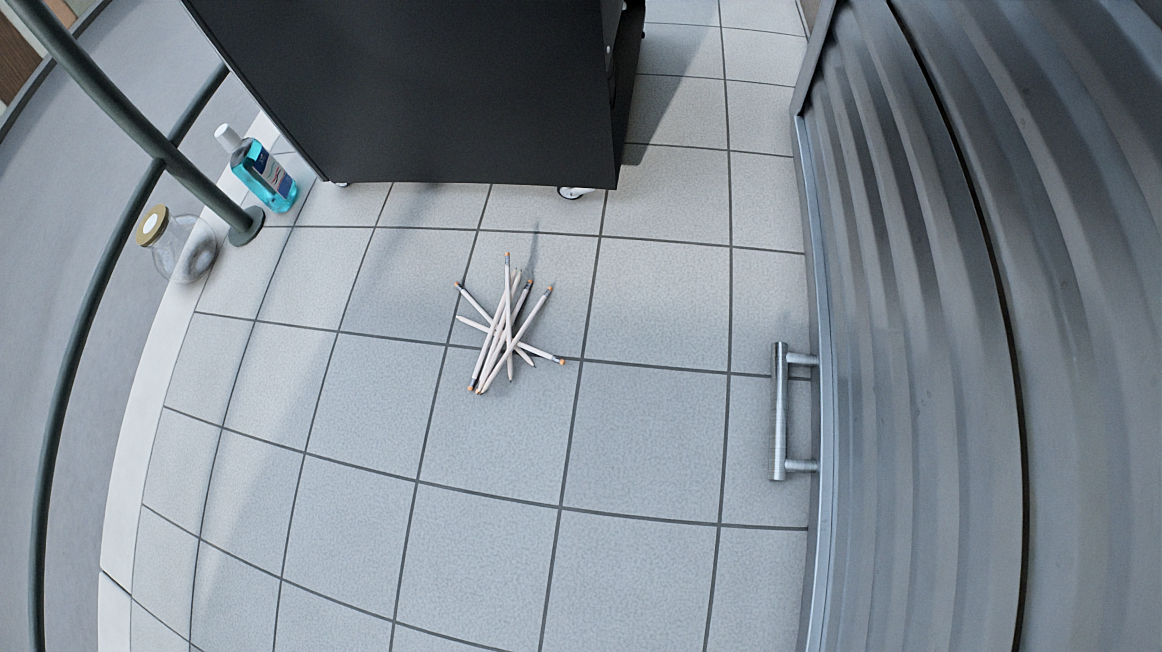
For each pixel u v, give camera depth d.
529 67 0.482
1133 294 0.135
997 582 0.197
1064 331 0.189
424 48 0.464
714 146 0.756
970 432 0.262
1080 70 0.157
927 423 0.322
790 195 0.705
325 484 0.583
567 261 0.689
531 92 0.518
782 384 0.556
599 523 0.542
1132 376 0.132
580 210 0.724
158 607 0.503
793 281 0.645
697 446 0.569
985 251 0.269
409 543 0.546
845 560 0.433
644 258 0.680
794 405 0.576
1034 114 0.205
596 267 0.681
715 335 0.624
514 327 0.654
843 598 0.410
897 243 0.400
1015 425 0.222
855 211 0.516
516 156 0.635
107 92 0.407
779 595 0.485
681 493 0.548
